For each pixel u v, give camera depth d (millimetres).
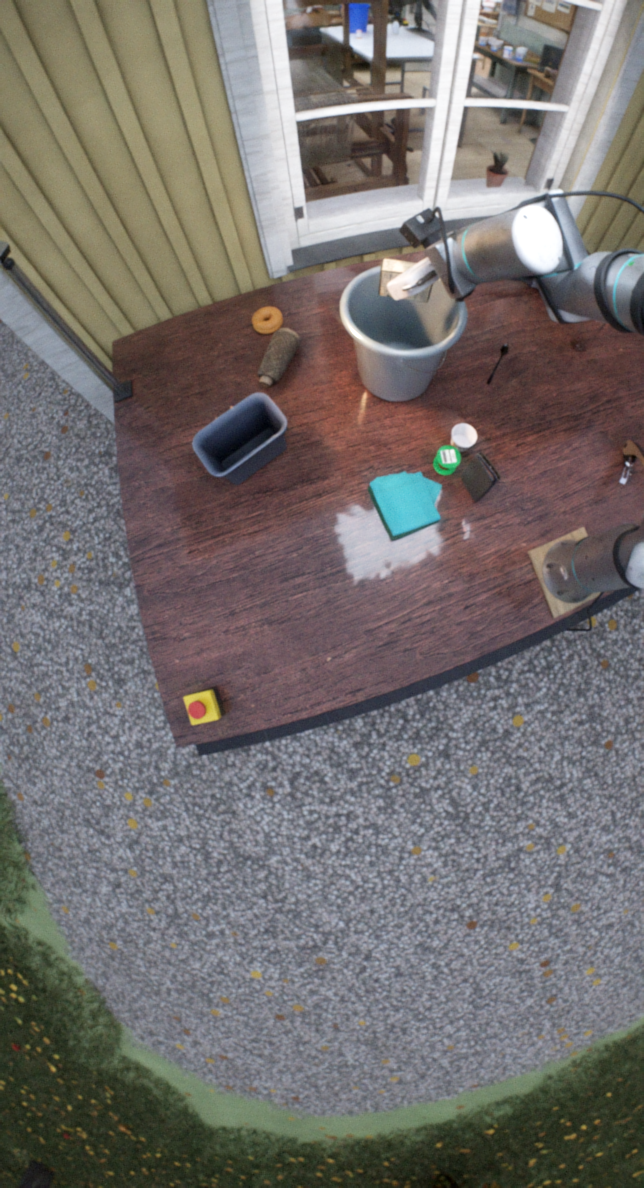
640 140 988
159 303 1200
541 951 1077
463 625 873
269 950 1130
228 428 923
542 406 1053
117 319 1182
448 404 1054
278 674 842
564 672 1569
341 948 1142
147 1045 782
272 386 1078
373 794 1422
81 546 1775
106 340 1260
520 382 1078
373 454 1009
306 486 984
